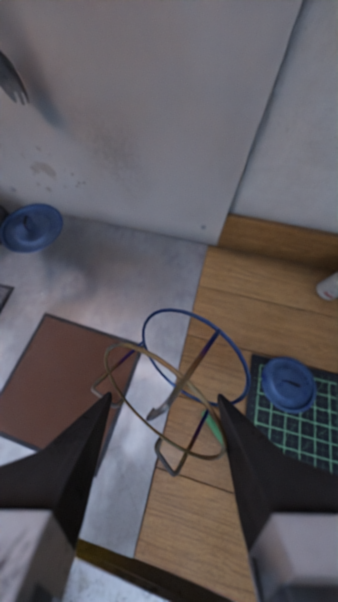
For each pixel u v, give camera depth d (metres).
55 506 0.060
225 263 0.437
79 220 0.485
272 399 0.334
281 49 0.180
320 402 0.337
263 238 0.393
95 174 0.359
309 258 0.410
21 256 0.452
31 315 0.402
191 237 0.448
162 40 0.194
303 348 0.371
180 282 0.423
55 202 0.459
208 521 0.288
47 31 0.208
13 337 0.387
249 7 0.165
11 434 0.328
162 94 0.231
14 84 0.241
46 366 0.365
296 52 0.186
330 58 0.184
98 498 0.299
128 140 0.289
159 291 0.416
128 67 0.218
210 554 0.276
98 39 0.204
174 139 0.272
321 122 0.226
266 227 0.366
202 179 0.314
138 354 0.369
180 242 0.458
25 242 0.347
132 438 0.326
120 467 0.312
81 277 0.431
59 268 0.439
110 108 0.258
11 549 0.050
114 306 0.406
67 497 0.067
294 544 0.052
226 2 0.166
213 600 0.333
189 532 0.284
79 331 0.387
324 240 0.359
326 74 0.194
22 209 0.371
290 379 0.348
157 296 0.412
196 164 0.295
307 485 0.066
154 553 0.277
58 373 0.360
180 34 0.187
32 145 0.338
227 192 0.324
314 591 0.051
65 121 0.287
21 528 0.054
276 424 0.327
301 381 0.346
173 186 0.340
